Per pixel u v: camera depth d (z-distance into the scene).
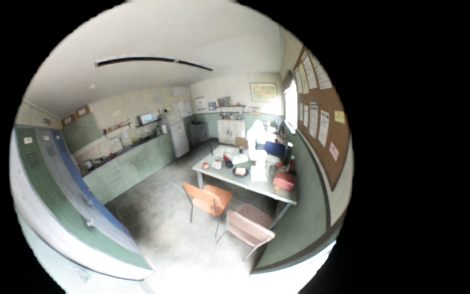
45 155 0.263
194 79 2.742
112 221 1.028
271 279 0.315
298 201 0.472
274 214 1.050
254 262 0.641
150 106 2.833
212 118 3.731
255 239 0.619
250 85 2.063
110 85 1.384
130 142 2.732
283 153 1.175
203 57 1.204
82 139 1.594
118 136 2.447
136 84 1.966
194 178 2.309
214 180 2.098
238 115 2.932
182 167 2.824
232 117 2.960
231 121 2.887
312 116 0.296
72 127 1.342
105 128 2.147
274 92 1.651
